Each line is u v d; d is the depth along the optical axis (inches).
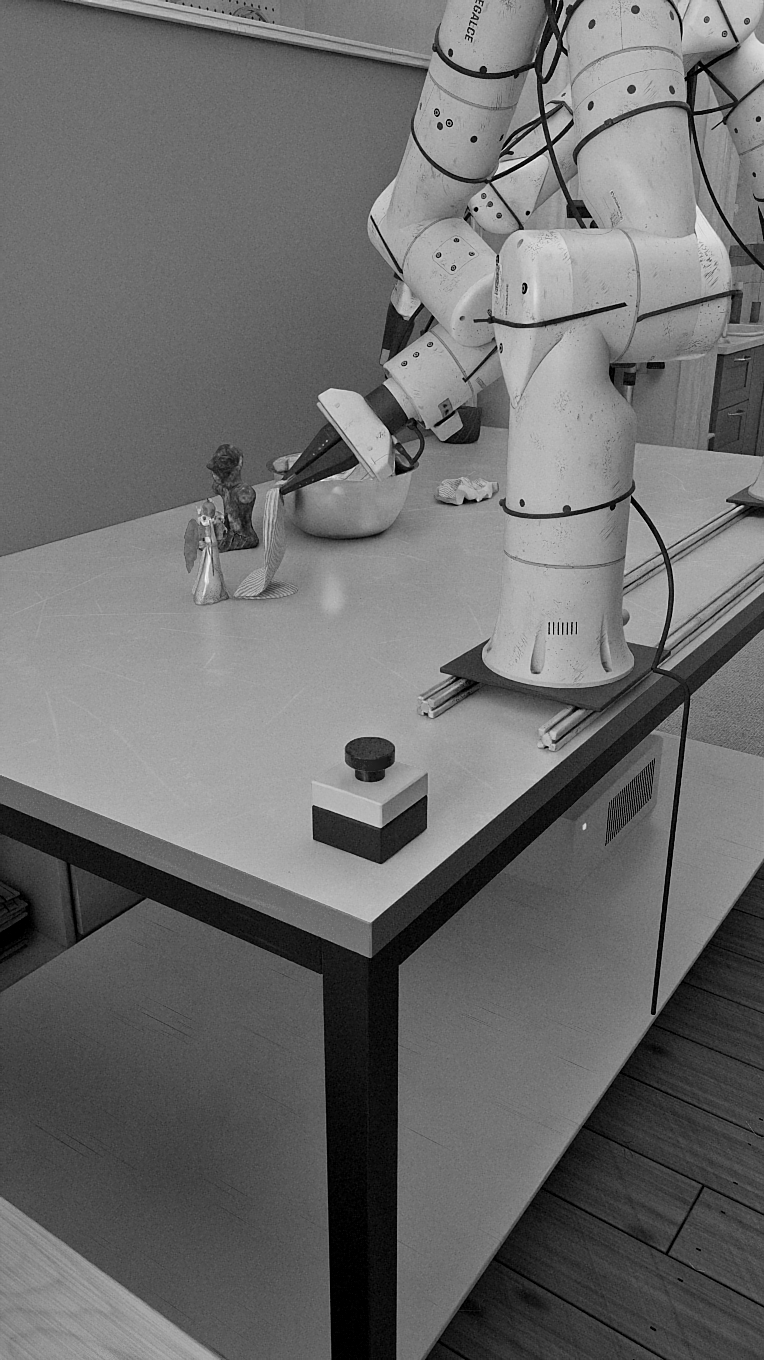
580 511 42.22
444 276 51.11
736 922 91.83
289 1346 47.84
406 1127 59.02
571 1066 63.22
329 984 33.82
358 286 87.20
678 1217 65.07
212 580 56.91
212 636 52.66
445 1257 51.80
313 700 45.72
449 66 46.59
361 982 32.97
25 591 58.91
